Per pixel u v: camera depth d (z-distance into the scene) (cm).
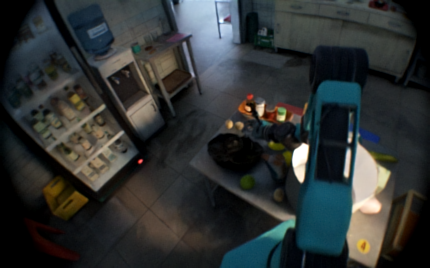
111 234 149.3
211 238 139.2
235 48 337.8
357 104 32.5
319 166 35.1
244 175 91.5
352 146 32.8
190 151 197.0
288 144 59.2
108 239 146.6
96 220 158.9
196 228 145.5
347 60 32.6
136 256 135.9
